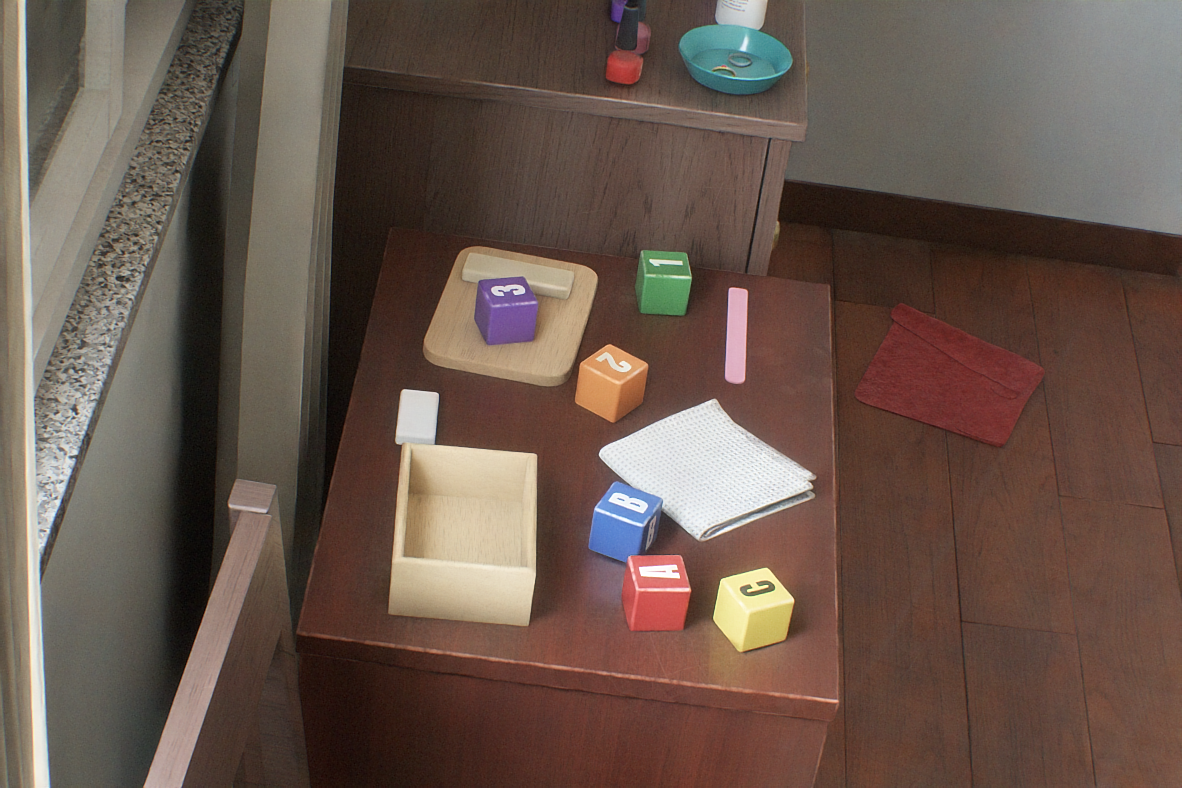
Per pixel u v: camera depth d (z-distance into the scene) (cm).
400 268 218.9
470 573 180.7
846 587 305.8
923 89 358.1
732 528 195.3
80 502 165.3
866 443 329.9
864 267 364.1
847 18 352.5
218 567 211.9
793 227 370.6
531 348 209.5
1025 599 307.7
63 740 169.3
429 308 214.6
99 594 177.6
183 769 142.5
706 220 227.8
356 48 222.5
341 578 185.4
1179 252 369.9
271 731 172.8
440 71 220.8
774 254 364.1
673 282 215.8
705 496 196.6
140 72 179.4
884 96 359.1
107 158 169.6
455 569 180.5
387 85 220.7
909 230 370.8
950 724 288.0
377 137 224.9
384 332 211.0
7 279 90.8
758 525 196.1
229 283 196.9
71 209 161.1
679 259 217.7
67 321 158.6
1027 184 365.8
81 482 164.7
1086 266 371.8
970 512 320.5
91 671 178.0
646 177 225.6
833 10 351.9
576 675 180.8
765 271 230.7
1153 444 337.3
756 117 220.7
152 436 193.7
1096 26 350.6
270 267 192.2
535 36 227.9
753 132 221.3
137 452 187.2
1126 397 345.4
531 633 183.0
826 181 367.6
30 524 101.6
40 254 153.1
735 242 228.9
